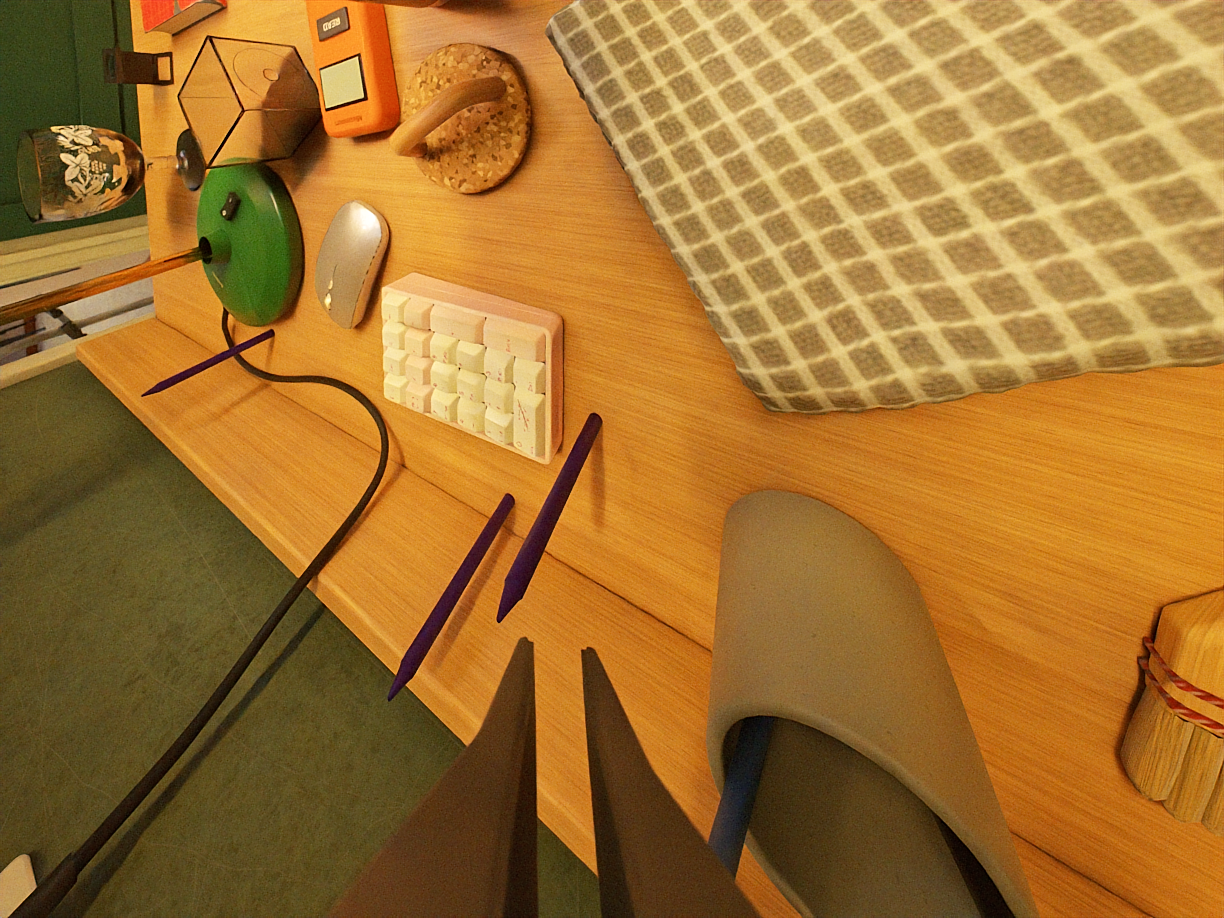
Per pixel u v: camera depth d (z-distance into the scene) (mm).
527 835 57
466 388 260
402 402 291
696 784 174
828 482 186
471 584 252
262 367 457
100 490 366
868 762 151
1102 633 146
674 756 182
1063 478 148
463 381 261
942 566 167
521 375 241
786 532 173
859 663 130
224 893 172
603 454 244
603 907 58
